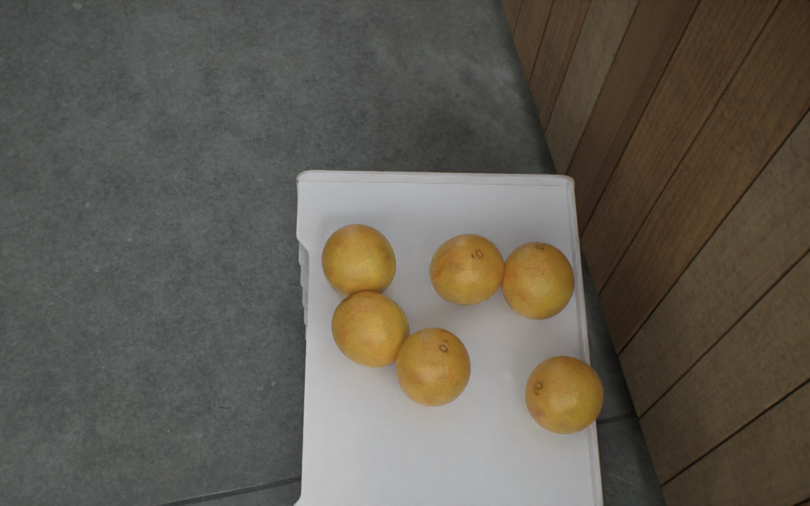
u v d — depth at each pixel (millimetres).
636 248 1195
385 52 1642
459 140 1574
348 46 1646
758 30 842
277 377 1403
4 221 1495
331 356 997
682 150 1026
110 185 1525
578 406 907
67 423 1368
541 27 1398
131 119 1576
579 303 1014
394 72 1626
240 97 1598
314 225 1059
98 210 1507
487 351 1003
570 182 1071
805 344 855
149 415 1375
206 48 1637
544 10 1373
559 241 1058
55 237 1486
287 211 1514
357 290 976
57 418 1370
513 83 1622
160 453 1353
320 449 957
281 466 1350
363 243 969
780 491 946
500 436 967
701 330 1057
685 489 1177
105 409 1377
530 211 1072
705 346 1054
